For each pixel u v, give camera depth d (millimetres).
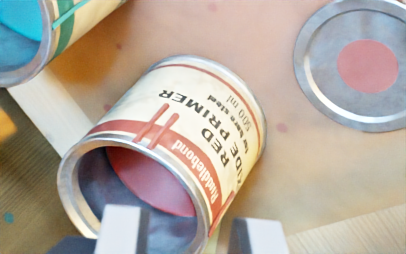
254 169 456
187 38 423
